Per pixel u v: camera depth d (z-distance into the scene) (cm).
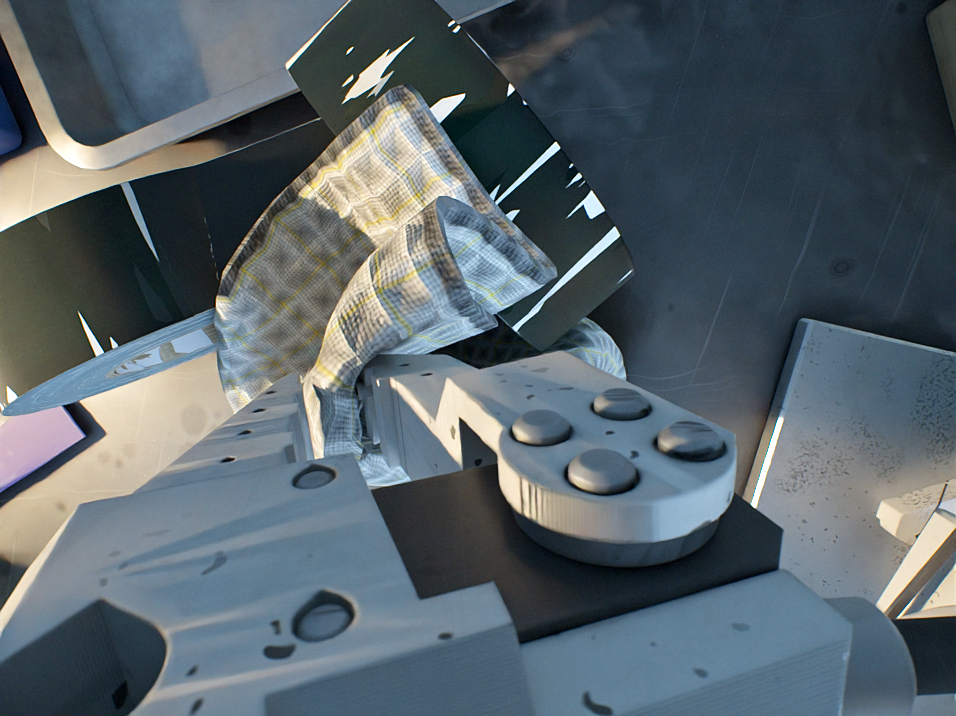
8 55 28.1
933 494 25.5
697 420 6.0
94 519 5.6
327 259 17.6
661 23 25.7
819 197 26.2
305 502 5.7
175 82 27.5
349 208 16.5
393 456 11.6
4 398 17.7
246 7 26.8
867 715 5.2
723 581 5.0
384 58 15.1
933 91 25.3
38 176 28.9
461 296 10.9
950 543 20.9
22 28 24.5
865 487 26.4
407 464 11.3
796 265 26.7
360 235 17.0
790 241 26.5
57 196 28.9
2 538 31.8
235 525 5.4
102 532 5.4
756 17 25.4
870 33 25.1
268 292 17.1
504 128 14.7
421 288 10.8
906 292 26.5
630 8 25.7
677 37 25.7
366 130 13.8
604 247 17.0
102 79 27.4
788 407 26.2
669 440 5.4
